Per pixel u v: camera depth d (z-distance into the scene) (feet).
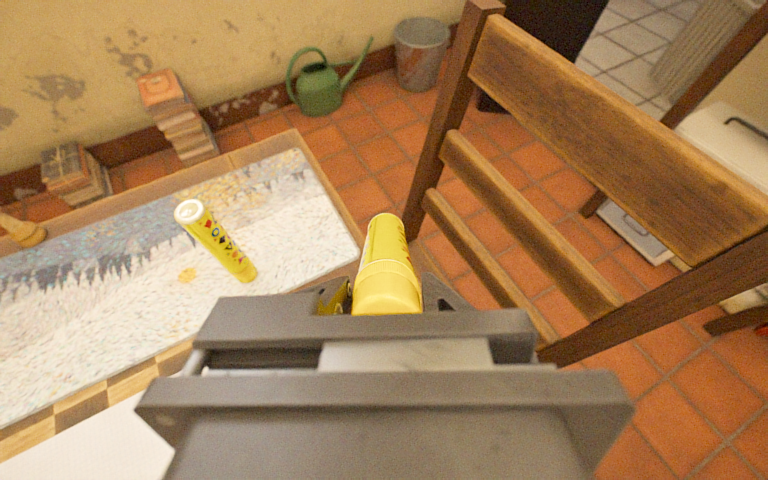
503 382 0.219
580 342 1.327
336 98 5.401
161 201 1.555
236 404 0.227
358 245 1.420
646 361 3.460
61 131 4.331
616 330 1.169
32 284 1.350
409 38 5.663
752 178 2.821
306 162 1.663
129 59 4.104
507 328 0.254
